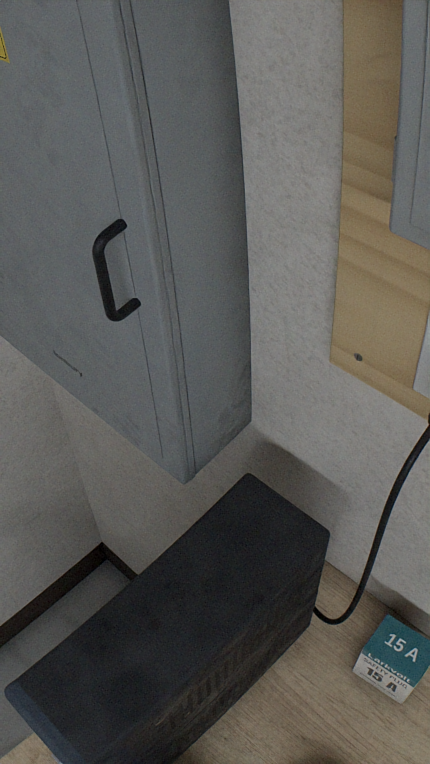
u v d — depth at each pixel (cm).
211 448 79.5
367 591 80.6
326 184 54.2
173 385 68.4
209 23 51.8
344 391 65.6
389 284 51.3
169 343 64.9
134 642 60.6
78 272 71.0
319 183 54.8
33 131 62.8
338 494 75.6
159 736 60.5
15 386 133.1
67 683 59.1
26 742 77.4
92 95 52.4
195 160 56.8
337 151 51.5
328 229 56.6
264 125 56.6
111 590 177.0
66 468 154.3
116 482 140.4
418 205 35.5
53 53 53.5
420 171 34.3
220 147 58.2
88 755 53.4
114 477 139.7
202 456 78.9
